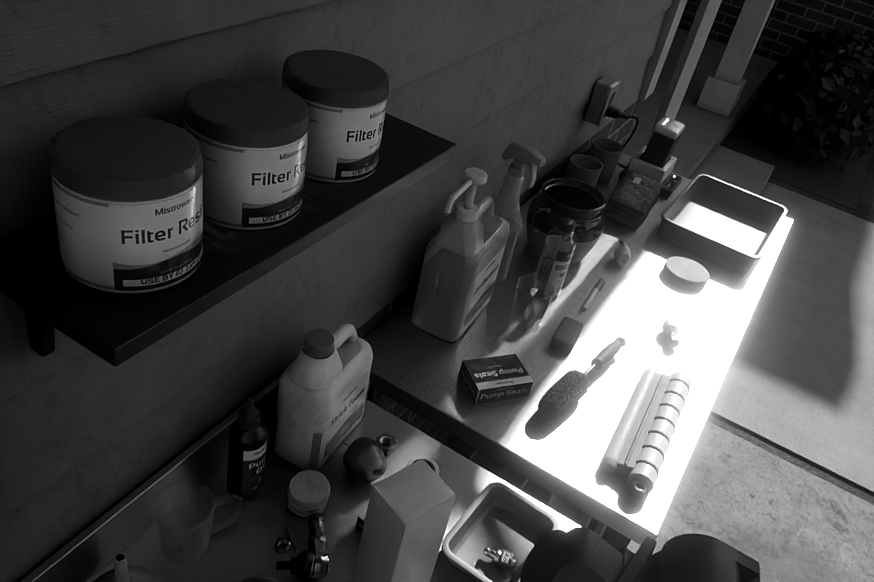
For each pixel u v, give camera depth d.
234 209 0.703
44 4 0.591
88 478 0.908
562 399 1.321
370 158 0.828
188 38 0.745
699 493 2.433
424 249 1.510
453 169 1.460
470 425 1.289
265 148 0.674
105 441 0.893
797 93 4.508
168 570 0.989
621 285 1.724
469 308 1.423
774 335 3.210
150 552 1.005
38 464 0.814
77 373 0.814
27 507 0.838
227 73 0.808
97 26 0.640
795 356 3.117
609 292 1.693
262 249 0.701
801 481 2.561
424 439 1.245
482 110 1.448
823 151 4.574
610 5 1.884
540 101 1.741
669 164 2.133
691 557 0.588
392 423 1.260
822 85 4.423
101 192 0.562
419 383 1.348
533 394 1.380
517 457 1.258
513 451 1.261
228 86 0.717
